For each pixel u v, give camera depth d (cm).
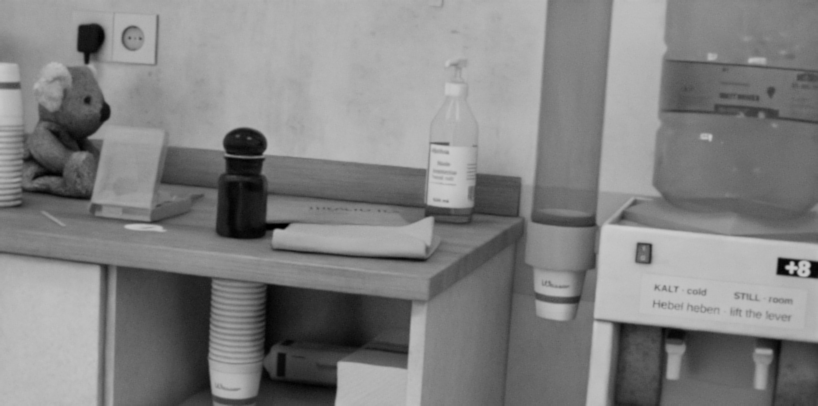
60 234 169.7
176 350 191.5
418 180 215.3
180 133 226.5
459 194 200.0
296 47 220.0
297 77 220.5
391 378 177.5
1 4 232.6
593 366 174.9
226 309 184.3
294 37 219.9
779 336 168.3
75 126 205.7
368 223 188.9
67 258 169.3
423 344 162.5
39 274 172.5
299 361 207.7
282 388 205.4
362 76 217.8
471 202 201.7
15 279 173.4
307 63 219.8
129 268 175.1
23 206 190.7
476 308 189.3
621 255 172.1
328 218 195.0
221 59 223.4
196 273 165.1
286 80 221.0
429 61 214.8
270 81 221.7
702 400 183.1
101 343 172.2
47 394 174.0
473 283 185.8
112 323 172.5
